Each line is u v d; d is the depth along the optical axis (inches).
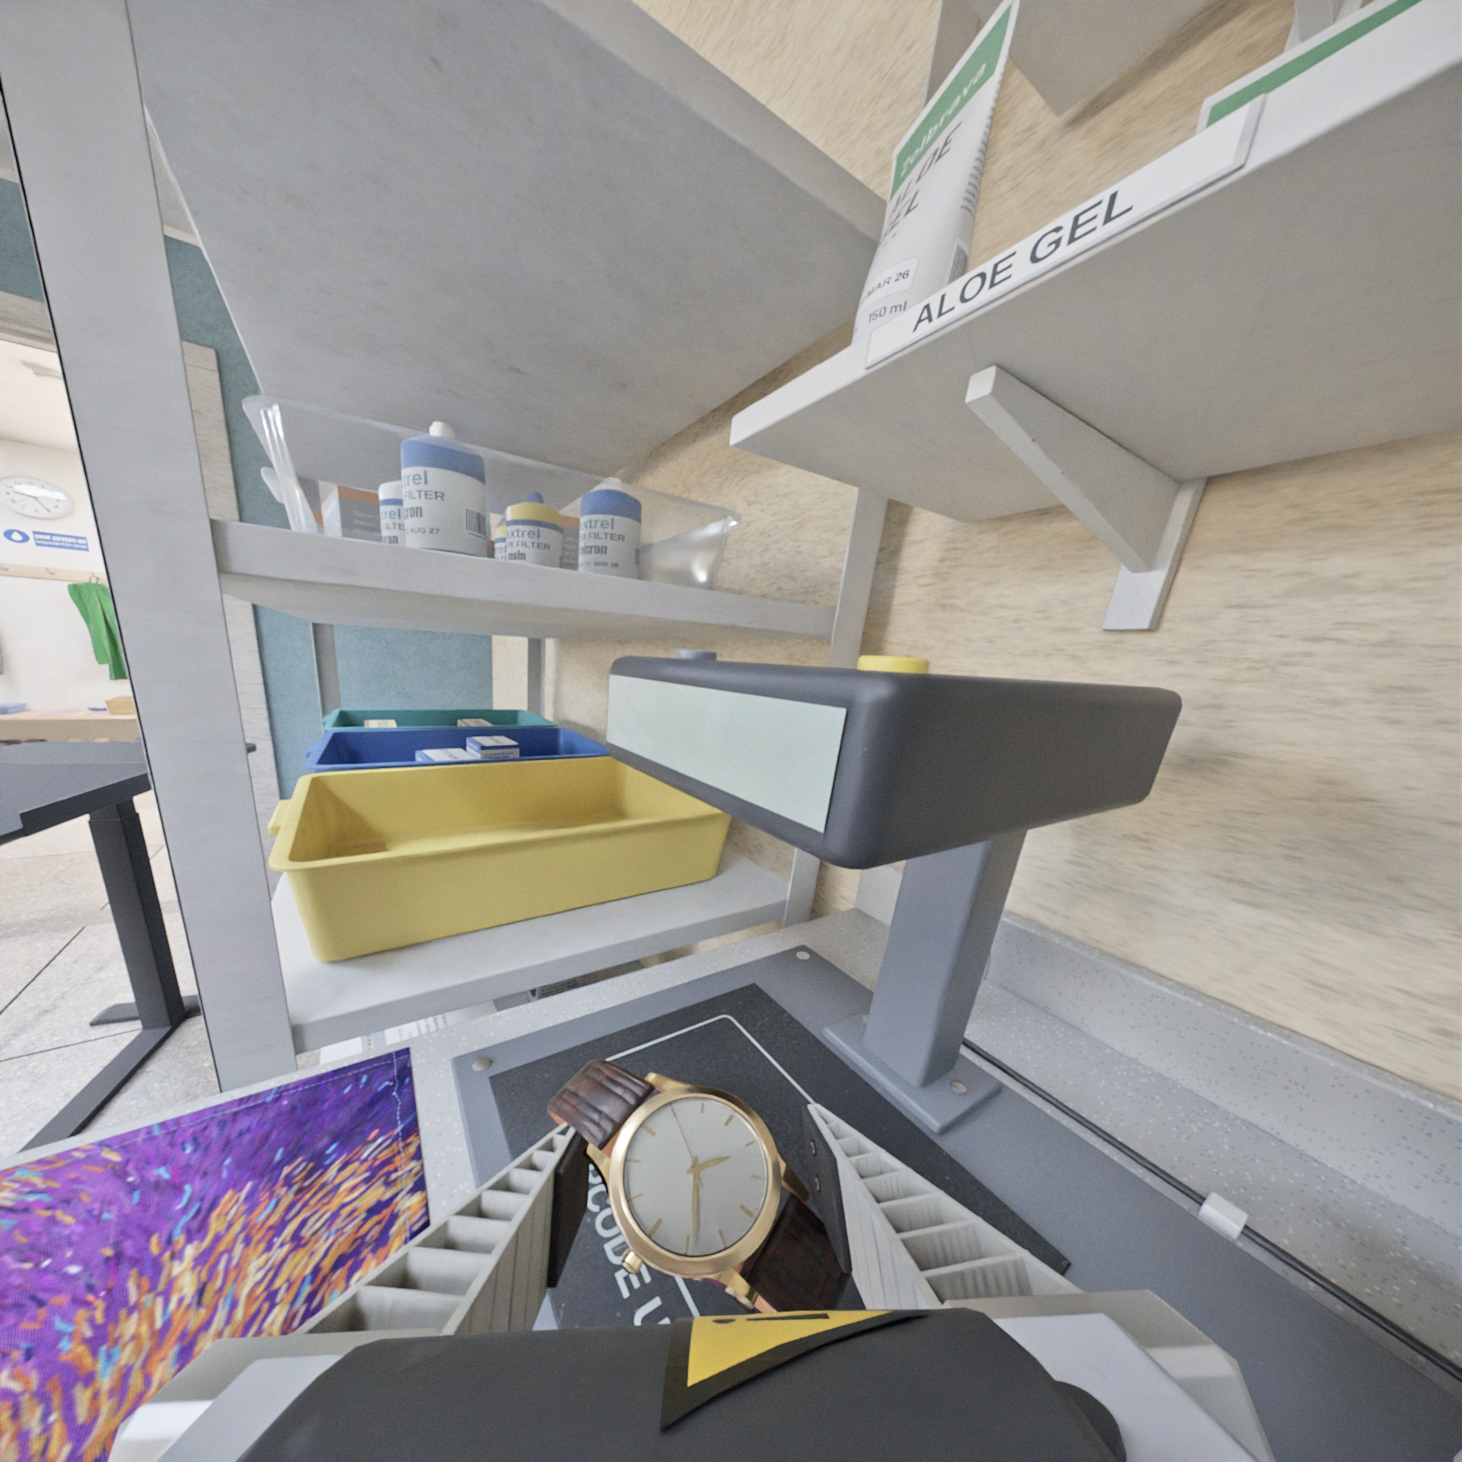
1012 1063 12.20
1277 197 4.62
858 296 15.87
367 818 22.65
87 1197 8.16
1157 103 11.51
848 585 16.65
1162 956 12.52
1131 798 6.74
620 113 10.92
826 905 22.00
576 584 12.39
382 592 10.97
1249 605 10.87
